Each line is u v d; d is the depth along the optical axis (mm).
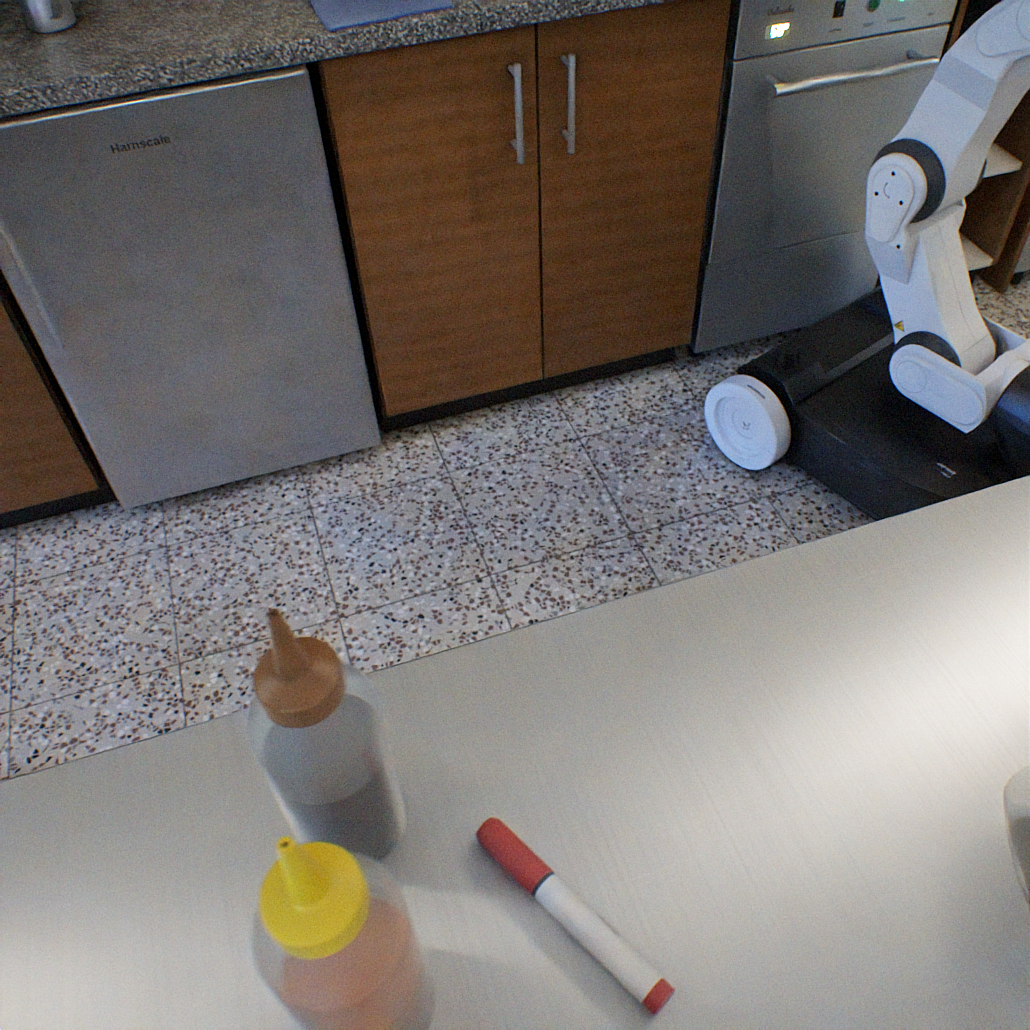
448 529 1918
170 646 1749
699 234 1920
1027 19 1300
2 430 1720
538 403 2167
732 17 1642
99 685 1698
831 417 1851
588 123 1666
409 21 1401
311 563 1872
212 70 1359
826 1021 481
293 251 1644
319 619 1779
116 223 1509
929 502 1726
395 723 607
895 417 1845
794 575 675
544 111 1623
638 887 531
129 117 1403
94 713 1658
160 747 601
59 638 1771
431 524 1929
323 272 1692
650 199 1822
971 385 1665
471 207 1709
